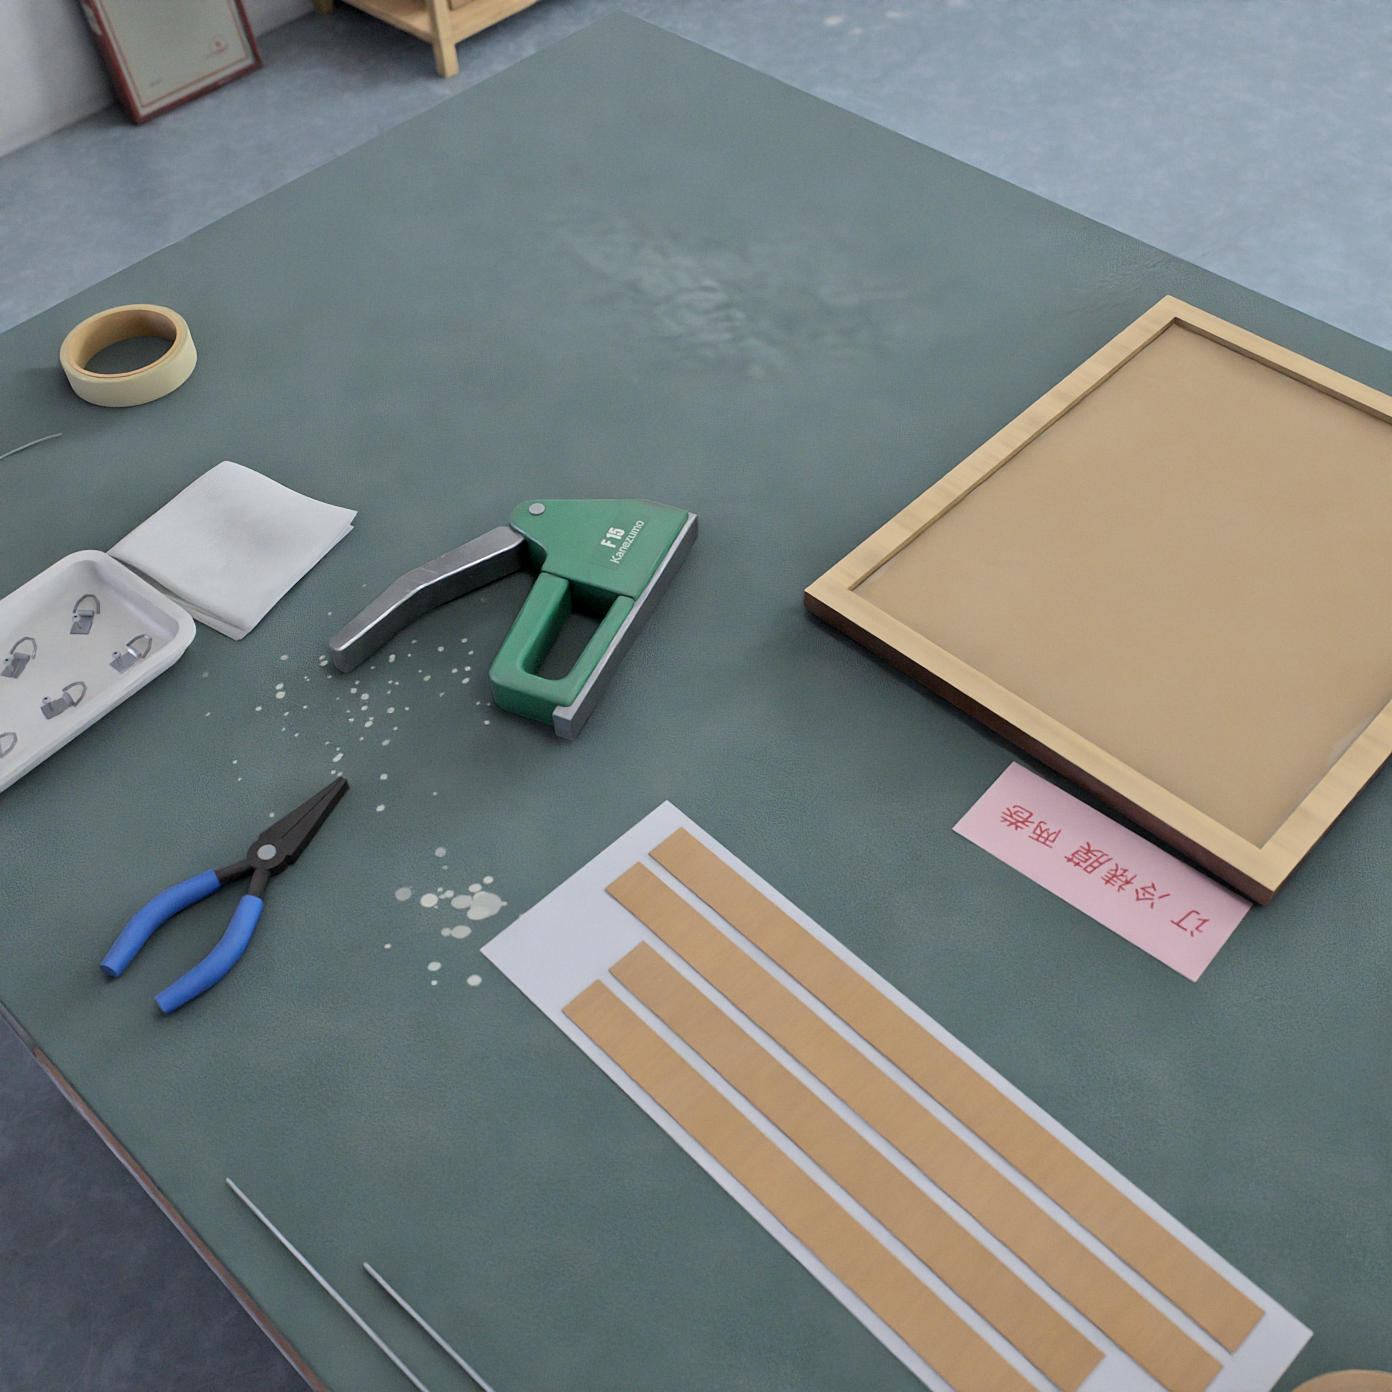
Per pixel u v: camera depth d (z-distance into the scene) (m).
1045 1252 0.696
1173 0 3.165
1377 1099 0.737
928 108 2.936
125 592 0.966
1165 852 0.830
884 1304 0.684
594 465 1.045
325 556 0.999
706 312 1.148
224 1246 0.713
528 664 0.908
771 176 1.260
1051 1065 0.755
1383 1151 0.721
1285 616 0.914
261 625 0.962
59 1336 1.538
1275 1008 0.770
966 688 0.882
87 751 0.903
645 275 1.181
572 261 1.196
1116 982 0.782
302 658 0.944
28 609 0.961
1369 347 1.093
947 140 2.863
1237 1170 0.718
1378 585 0.927
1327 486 0.983
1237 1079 0.746
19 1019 0.793
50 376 1.129
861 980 0.787
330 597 0.976
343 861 0.847
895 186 1.244
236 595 0.973
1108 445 1.016
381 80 3.081
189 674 0.939
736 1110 0.745
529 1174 0.730
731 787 0.869
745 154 1.283
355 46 3.172
